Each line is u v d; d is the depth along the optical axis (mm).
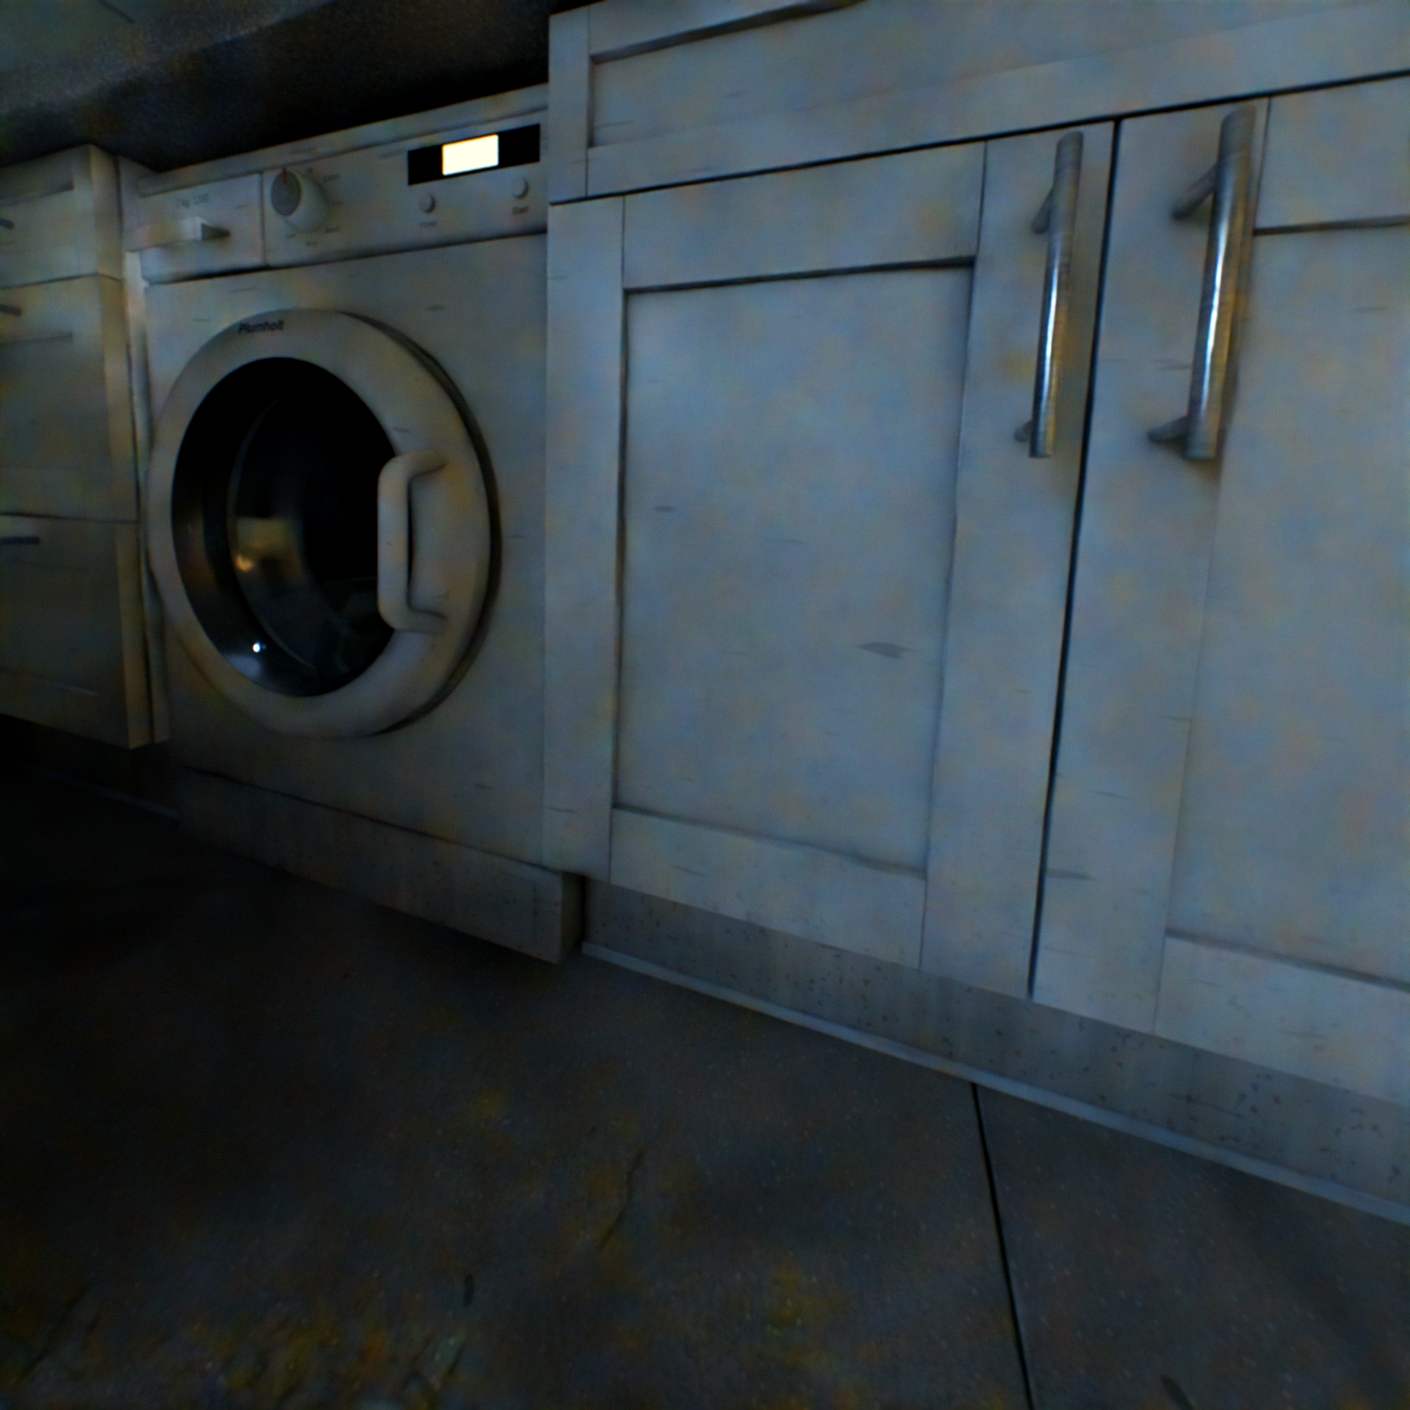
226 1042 382
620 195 345
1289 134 241
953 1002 380
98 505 534
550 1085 363
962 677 301
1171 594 268
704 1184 313
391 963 454
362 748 490
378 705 419
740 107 322
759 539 339
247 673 473
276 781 530
